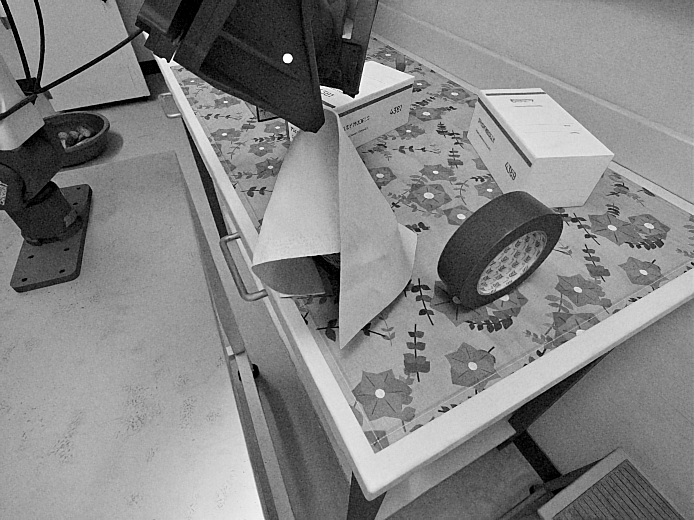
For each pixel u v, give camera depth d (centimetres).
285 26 17.7
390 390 32.4
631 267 42.8
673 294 40.3
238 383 126.1
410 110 70.1
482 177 55.0
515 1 67.3
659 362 65.8
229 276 159.0
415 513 101.3
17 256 47.6
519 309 38.5
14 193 40.7
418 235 46.1
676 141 50.6
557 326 37.1
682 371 62.8
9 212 44.0
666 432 69.0
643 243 45.6
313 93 20.5
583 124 60.9
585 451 89.0
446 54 82.4
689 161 50.0
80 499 29.5
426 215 48.8
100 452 31.9
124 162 63.0
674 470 70.1
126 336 39.7
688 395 63.2
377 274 32.0
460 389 32.5
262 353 134.0
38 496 29.6
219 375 36.8
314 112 21.5
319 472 107.9
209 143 61.1
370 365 34.0
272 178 54.2
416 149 60.3
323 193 23.7
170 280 45.2
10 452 31.8
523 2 66.0
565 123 50.0
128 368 37.2
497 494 104.6
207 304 42.8
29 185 40.9
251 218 48.0
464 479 107.1
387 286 34.3
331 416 31.3
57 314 41.6
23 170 39.4
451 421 30.7
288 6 17.1
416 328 36.8
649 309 38.9
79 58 237.9
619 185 54.1
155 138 238.6
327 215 24.2
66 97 248.1
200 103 71.0
